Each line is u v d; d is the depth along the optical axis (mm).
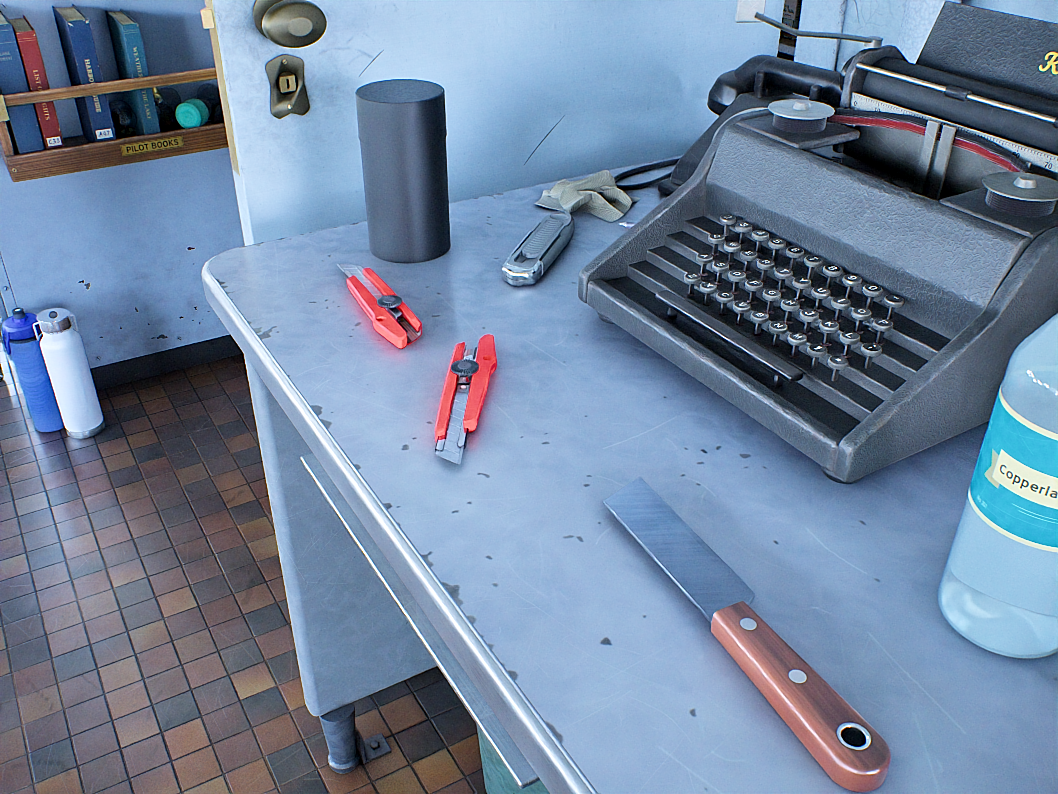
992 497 482
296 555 1111
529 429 692
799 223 749
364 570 1175
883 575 567
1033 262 612
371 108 851
